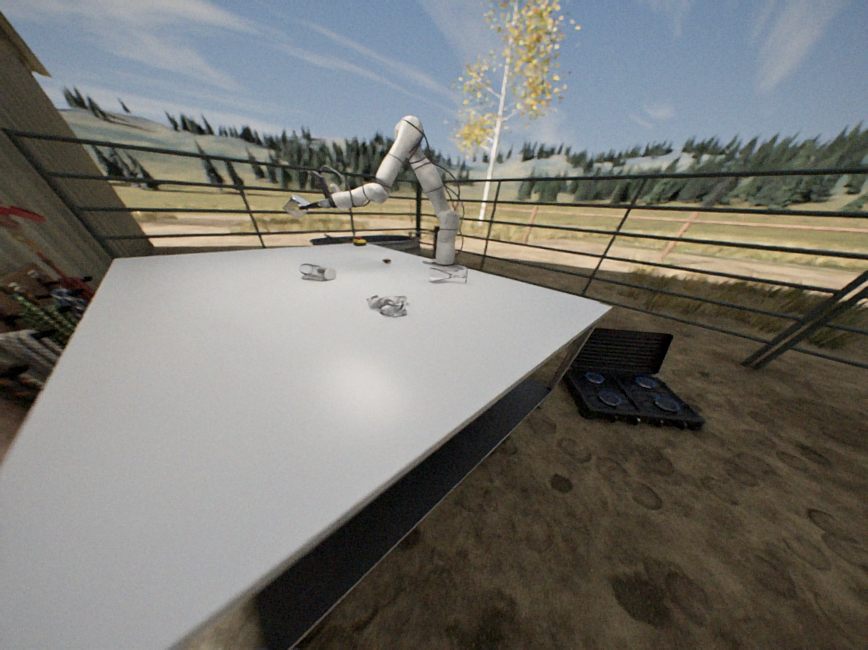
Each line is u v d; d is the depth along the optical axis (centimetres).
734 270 519.0
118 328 58.6
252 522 25.2
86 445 31.8
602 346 152.5
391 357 53.1
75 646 17.9
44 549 22.6
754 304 314.2
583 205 206.9
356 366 49.7
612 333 150.1
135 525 24.5
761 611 67.2
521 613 64.8
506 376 49.1
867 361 195.1
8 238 95.0
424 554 74.7
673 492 95.1
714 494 95.2
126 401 38.7
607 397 130.2
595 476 99.4
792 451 114.8
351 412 38.9
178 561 22.3
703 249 815.1
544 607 66.0
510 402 109.4
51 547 22.7
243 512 26.0
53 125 274.3
